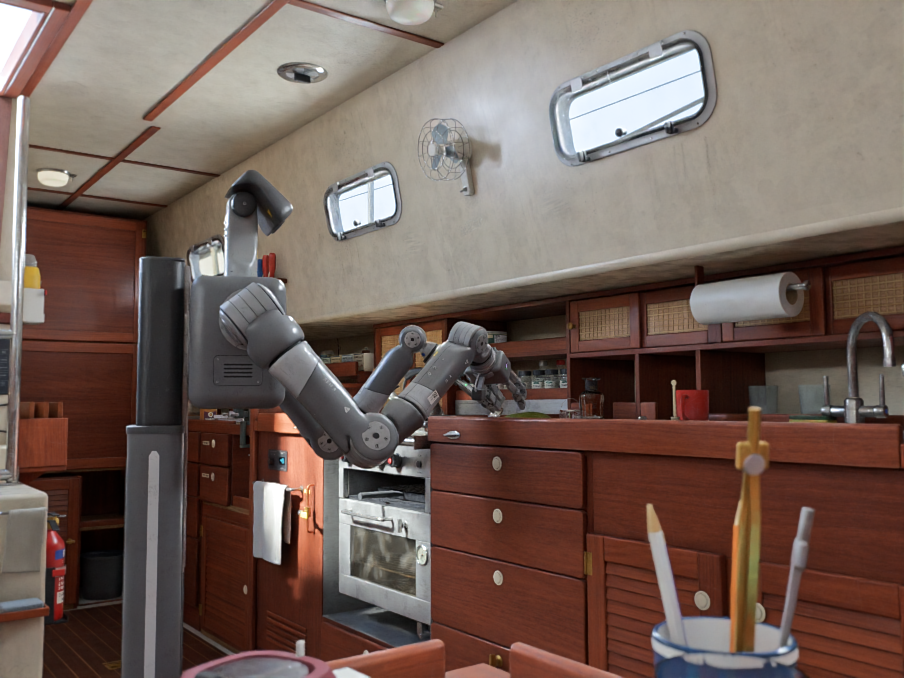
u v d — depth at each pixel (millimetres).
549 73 2035
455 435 2077
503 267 2278
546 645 1800
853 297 1831
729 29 1642
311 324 3417
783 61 1566
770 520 1407
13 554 2086
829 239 1668
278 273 3357
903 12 1390
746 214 1675
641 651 1601
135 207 4251
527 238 2186
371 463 1579
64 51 2366
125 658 1660
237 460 3360
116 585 4201
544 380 2831
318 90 2672
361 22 2183
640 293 2306
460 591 2048
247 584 3137
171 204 4174
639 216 1887
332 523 2681
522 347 2775
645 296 2292
